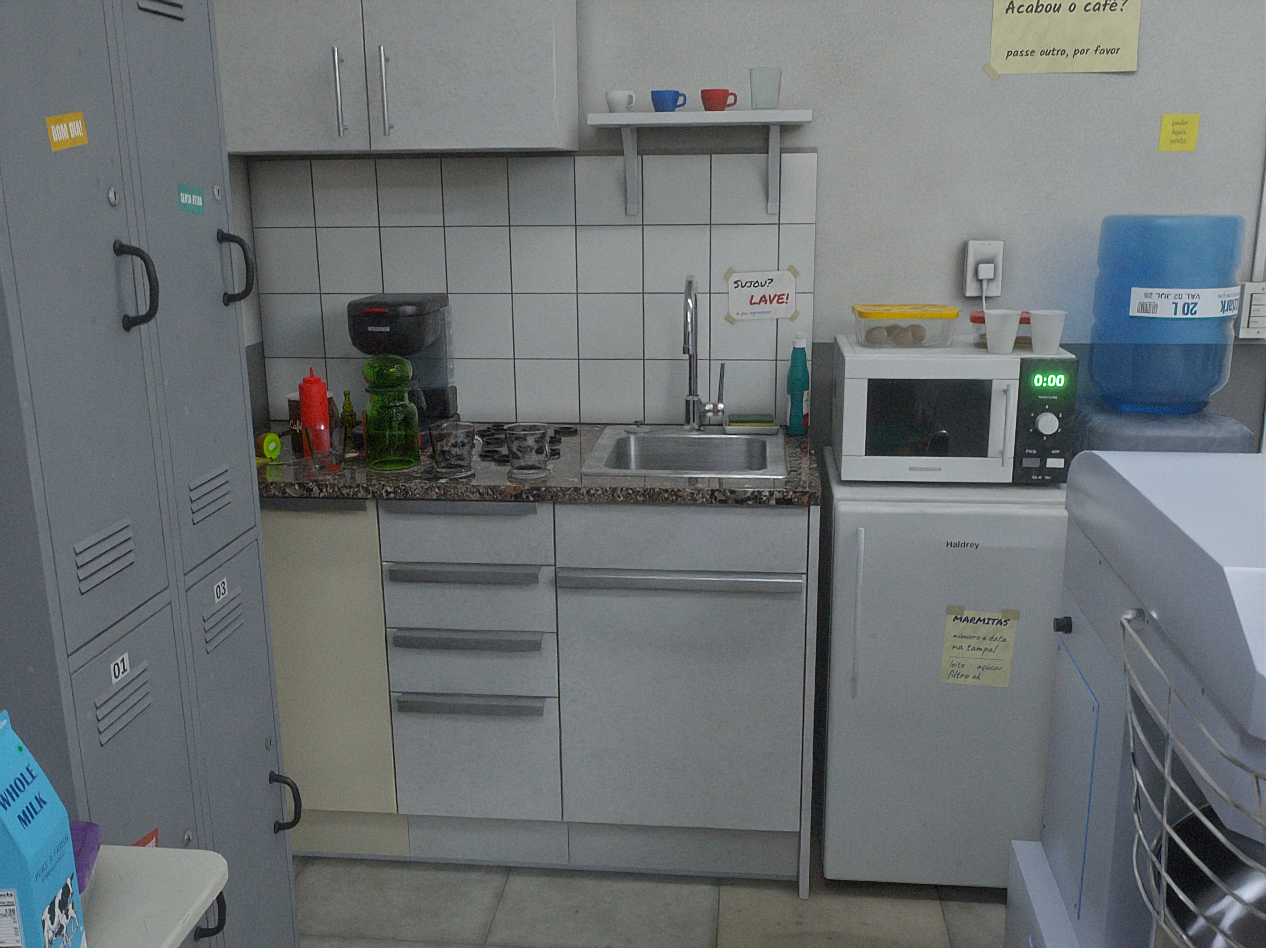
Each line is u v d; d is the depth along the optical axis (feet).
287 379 9.276
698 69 8.409
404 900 7.991
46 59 4.175
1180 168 8.234
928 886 8.079
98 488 4.548
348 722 7.994
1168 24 8.018
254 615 5.994
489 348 9.044
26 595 4.241
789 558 7.381
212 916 5.574
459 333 9.040
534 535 7.522
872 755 7.674
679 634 7.584
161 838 5.078
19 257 4.039
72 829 4.043
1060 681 6.387
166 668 5.099
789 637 7.510
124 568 4.743
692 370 8.638
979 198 8.424
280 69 7.741
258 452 8.004
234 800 5.793
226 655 5.680
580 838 8.267
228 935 5.749
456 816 8.086
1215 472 5.303
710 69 8.401
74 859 3.865
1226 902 5.138
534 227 8.780
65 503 4.331
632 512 7.415
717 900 7.952
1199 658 4.254
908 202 8.482
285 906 6.454
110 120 4.593
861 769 7.707
